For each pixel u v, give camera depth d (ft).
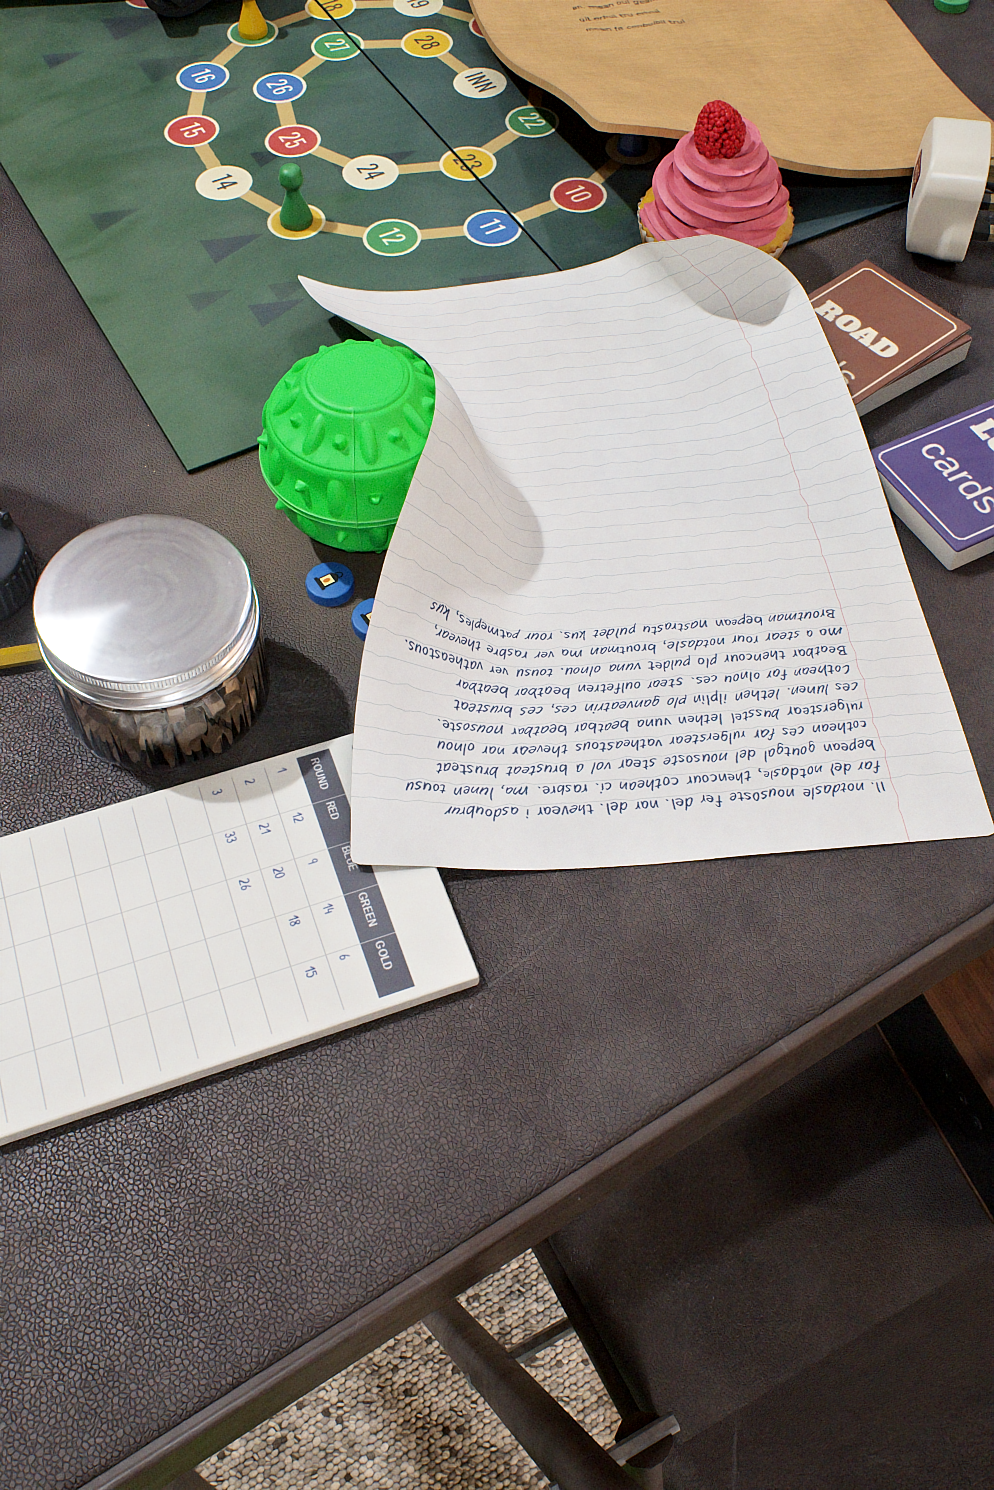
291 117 2.284
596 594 1.738
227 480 1.849
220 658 1.488
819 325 1.909
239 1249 1.306
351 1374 3.417
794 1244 2.127
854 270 2.020
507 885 1.518
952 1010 2.101
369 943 1.458
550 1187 1.348
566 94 2.054
